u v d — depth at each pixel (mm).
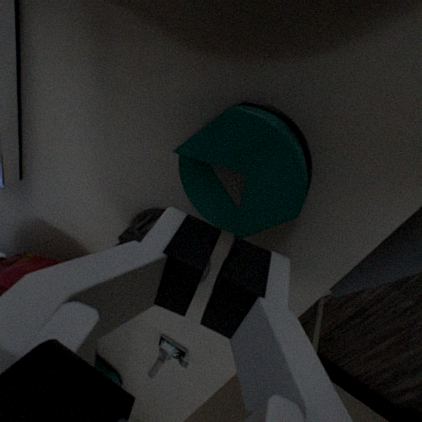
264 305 54
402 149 104
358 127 107
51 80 163
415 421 1360
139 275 53
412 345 1189
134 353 278
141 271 53
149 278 57
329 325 1331
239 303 58
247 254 64
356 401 1325
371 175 113
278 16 102
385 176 111
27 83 172
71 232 227
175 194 162
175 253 57
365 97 102
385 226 120
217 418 1061
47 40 151
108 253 52
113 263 50
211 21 112
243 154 110
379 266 830
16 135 192
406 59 93
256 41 109
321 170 121
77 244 231
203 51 119
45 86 167
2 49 153
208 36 115
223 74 120
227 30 111
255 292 56
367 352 1308
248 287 56
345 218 126
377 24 92
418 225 734
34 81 169
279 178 109
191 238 62
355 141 110
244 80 117
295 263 148
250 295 56
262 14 104
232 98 123
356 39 96
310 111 112
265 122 101
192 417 1033
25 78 171
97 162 177
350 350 1346
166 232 61
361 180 115
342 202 123
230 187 130
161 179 161
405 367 1255
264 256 65
